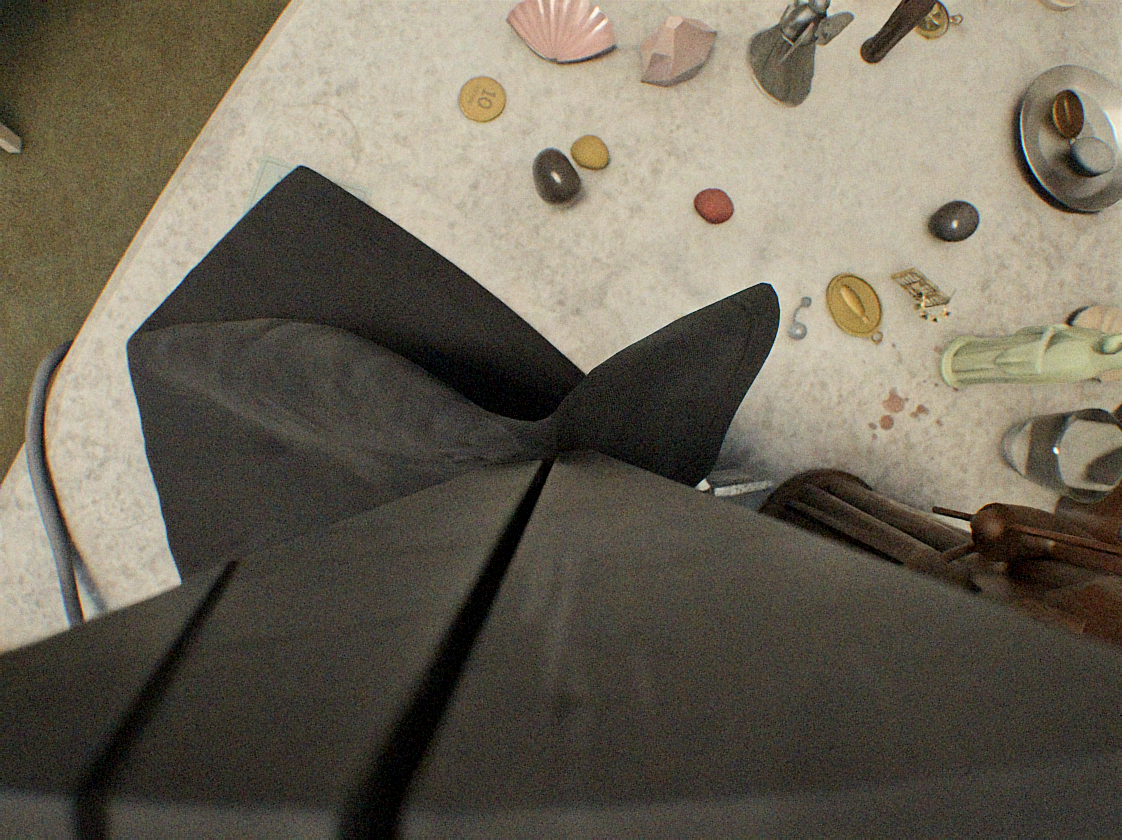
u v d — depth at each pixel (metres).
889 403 0.287
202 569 0.264
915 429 0.290
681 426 0.135
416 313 0.273
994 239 0.288
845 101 0.280
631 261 0.278
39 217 1.022
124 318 0.267
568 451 0.103
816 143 0.281
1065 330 0.224
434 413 0.116
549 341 0.278
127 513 0.271
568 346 0.279
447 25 0.269
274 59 0.265
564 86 0.273
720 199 0.267
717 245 0.280
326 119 0.268
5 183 1.014
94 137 1.021
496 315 0.275
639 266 0.279
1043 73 0.273
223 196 0.267
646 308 0.280
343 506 0.273
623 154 0.276
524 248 0.275
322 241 0.265
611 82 0.274
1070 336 0.218
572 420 0.105
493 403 0.277
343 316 0.269
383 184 0.271
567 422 0.104
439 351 0.274
